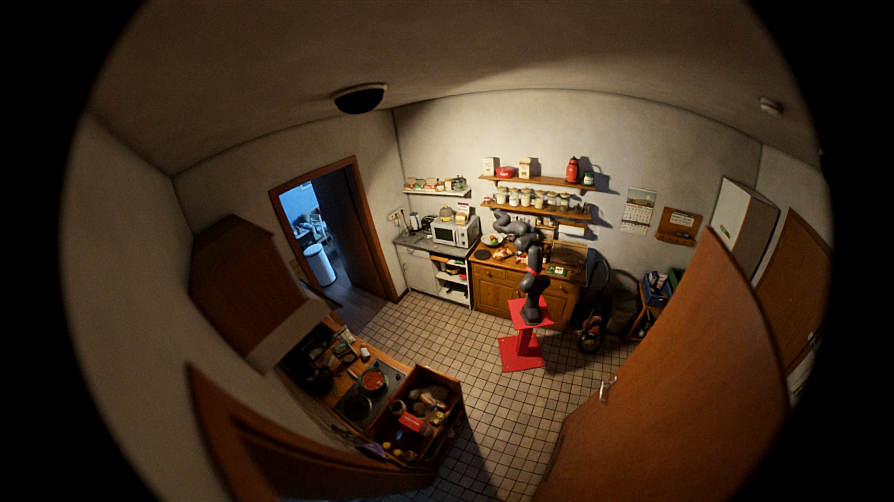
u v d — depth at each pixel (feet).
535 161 6.261
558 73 2.835
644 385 1.688
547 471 3.185
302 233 12.522
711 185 3.263
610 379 2.909
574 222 6.554
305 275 5.747
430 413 3.572
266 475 0.510
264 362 1.781
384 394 3.784
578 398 5.020
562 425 4.433
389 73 2.410
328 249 15.286
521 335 6.249
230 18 0.282
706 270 1.152
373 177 7.588
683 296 1.513
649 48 0.874
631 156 4.605
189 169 2.406
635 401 1.704
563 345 6.856
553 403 5.135
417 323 8.835
